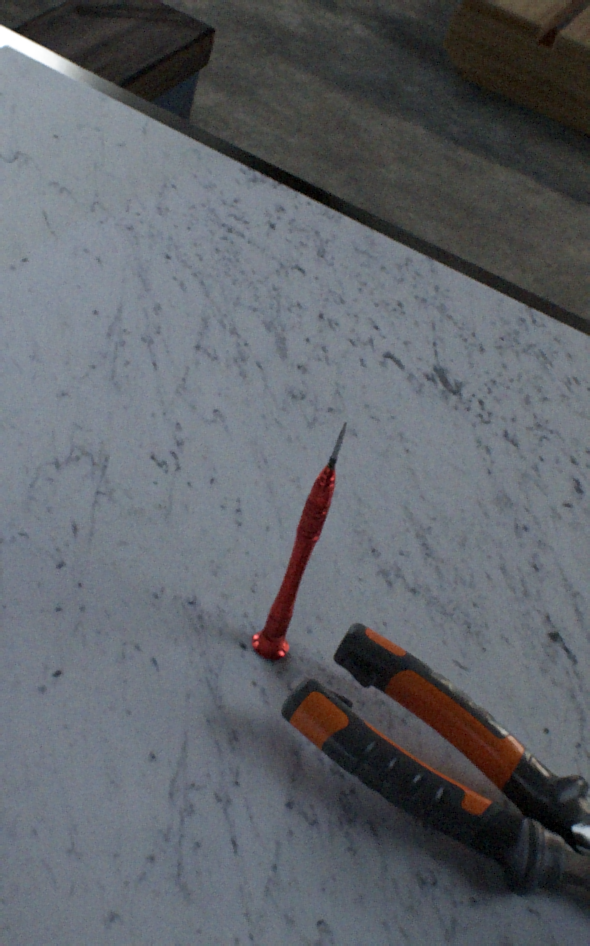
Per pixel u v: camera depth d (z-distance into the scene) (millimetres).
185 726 648
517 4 2638
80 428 773
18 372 794
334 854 619
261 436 802
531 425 864
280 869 608
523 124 2627
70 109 1001
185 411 802
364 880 613
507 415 866
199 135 1022
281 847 615
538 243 2346
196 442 786
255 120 2423
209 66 2518
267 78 2535
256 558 733
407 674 662
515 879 614
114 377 809
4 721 629
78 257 882
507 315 942
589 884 624
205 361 838
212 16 2652
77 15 1155
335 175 2356
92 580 698
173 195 954
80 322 837
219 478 769
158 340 842
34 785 610
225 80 2496
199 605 702
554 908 625
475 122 2593
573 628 749
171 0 2659
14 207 903
